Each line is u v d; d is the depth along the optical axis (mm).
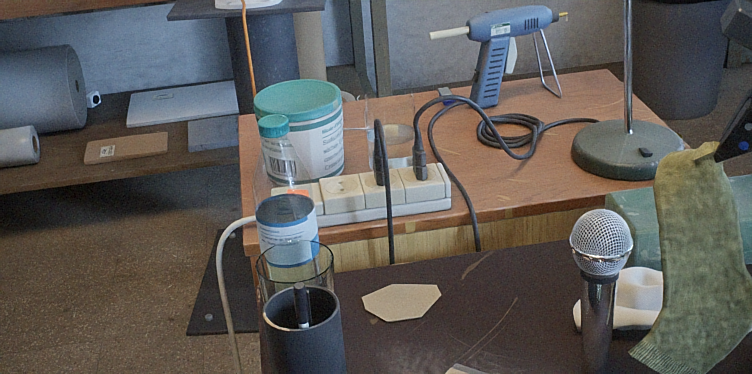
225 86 3038
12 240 2720
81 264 2573
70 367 2169
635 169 1161
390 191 1071
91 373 2144
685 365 837
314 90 1228
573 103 1396
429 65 3299
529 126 1321
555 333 941
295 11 1937
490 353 921
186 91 3024
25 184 2546
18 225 2798
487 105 1395
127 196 2914
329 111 1182
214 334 2239
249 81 2116
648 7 2974
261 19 2043
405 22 3212
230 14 1942
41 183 2549
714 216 763
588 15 3306
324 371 847
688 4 2904
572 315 966
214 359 2157
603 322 837
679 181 761
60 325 2322
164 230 2707
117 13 3045
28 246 2682
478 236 1122
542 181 1186
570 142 1280
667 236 779
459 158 1261
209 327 2249
